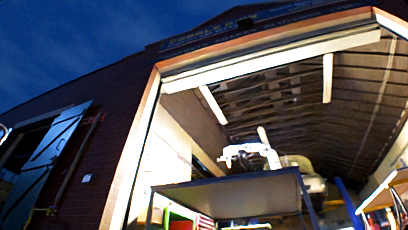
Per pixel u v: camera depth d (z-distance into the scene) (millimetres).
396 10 2176
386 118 4422
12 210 1723
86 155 2076
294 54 3022
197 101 4684
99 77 3795
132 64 3677
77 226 1431
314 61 4251
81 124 2620
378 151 5488
